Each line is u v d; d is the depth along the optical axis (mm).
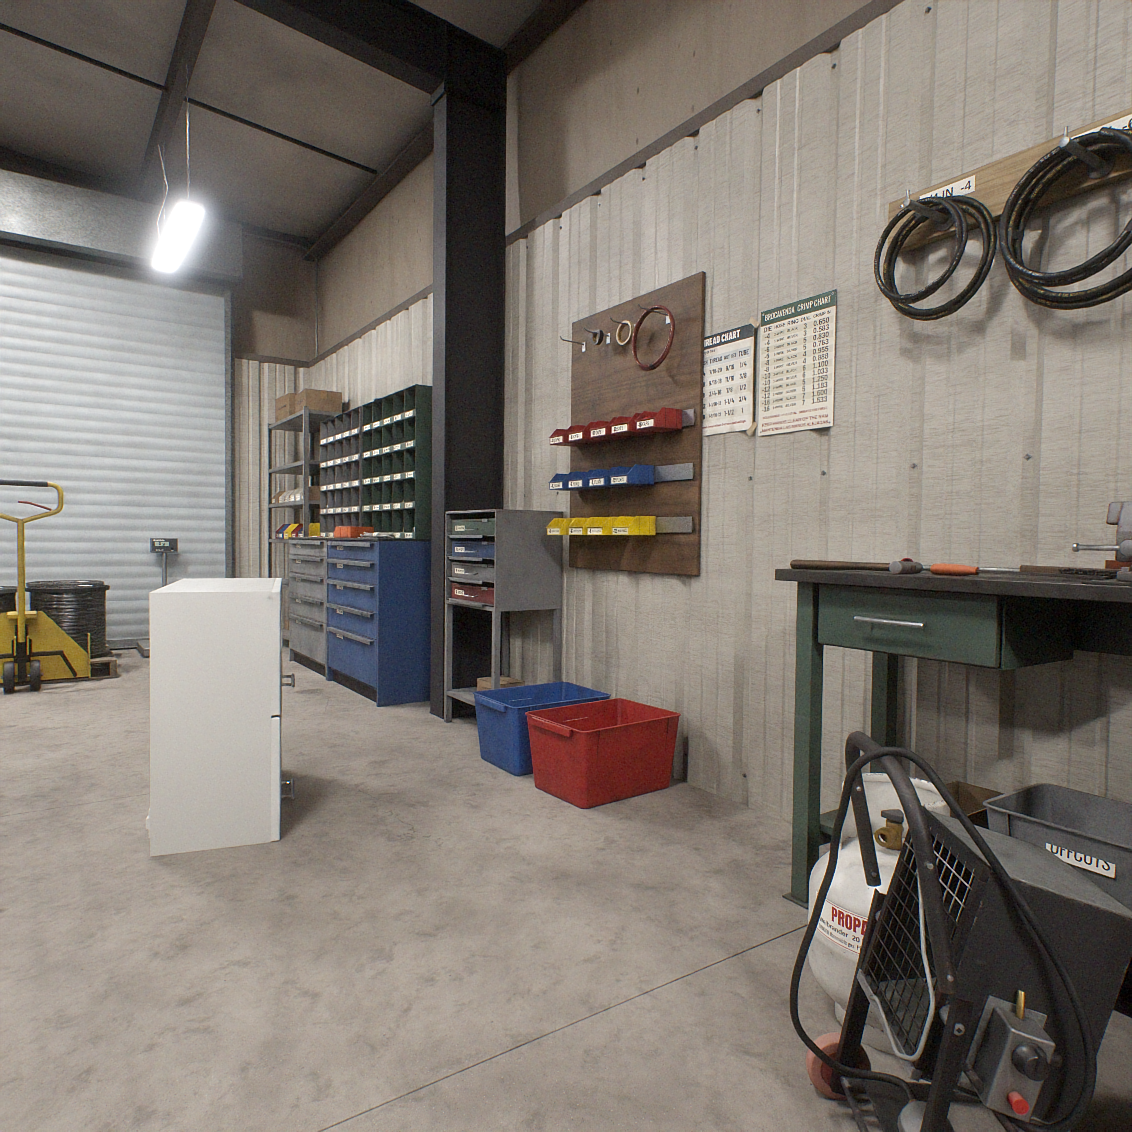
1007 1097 945
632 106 3355
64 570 5967
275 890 2019
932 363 2123
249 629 2293
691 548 2881
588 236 3443
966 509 2048
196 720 2253
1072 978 984
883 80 2246
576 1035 1445
